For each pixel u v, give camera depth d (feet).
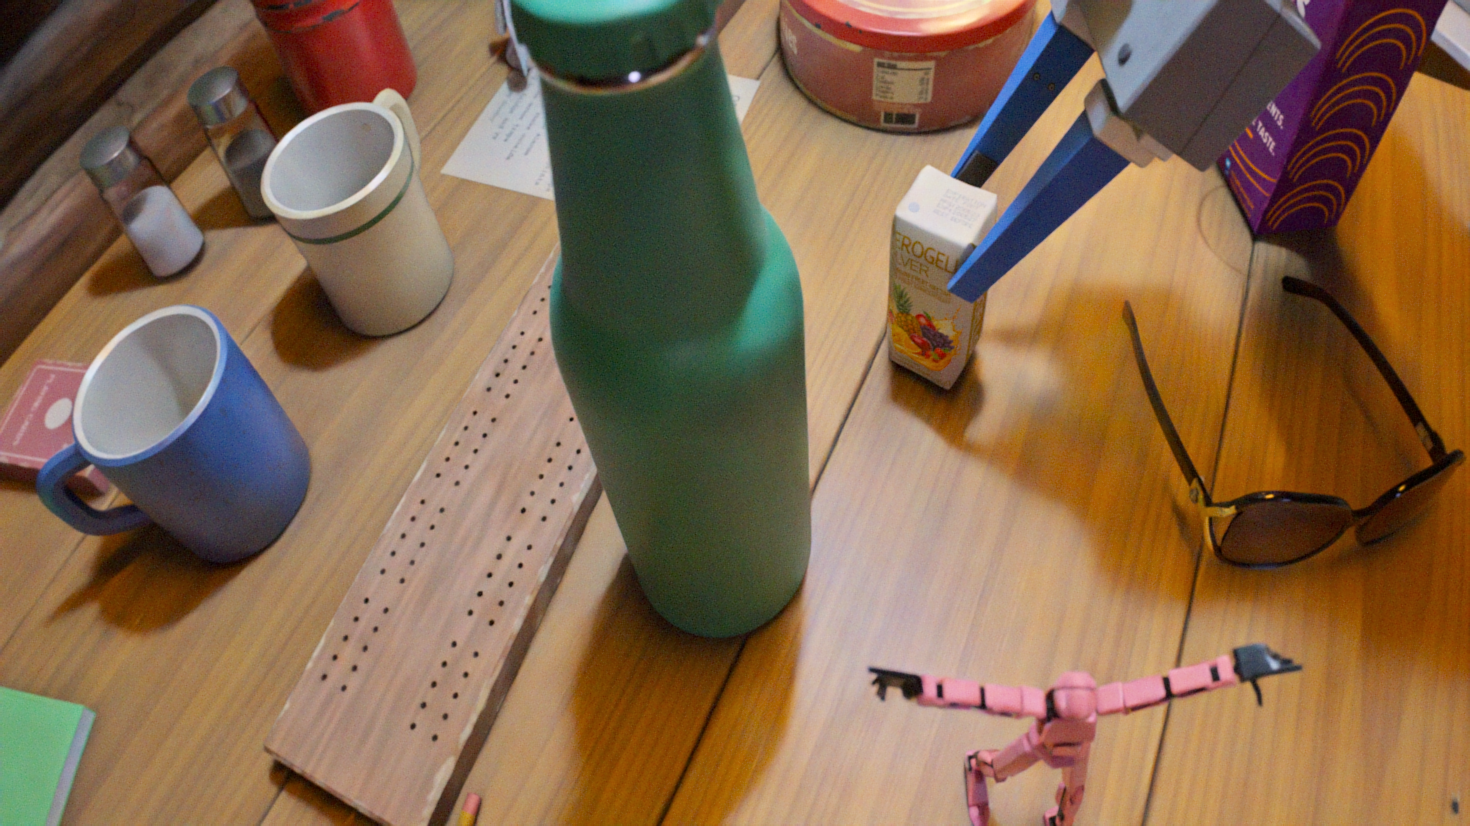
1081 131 1.063
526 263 1.721
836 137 1.887
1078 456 1.433
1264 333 1.553
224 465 1.245
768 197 1.794
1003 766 1.007
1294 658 1.229
